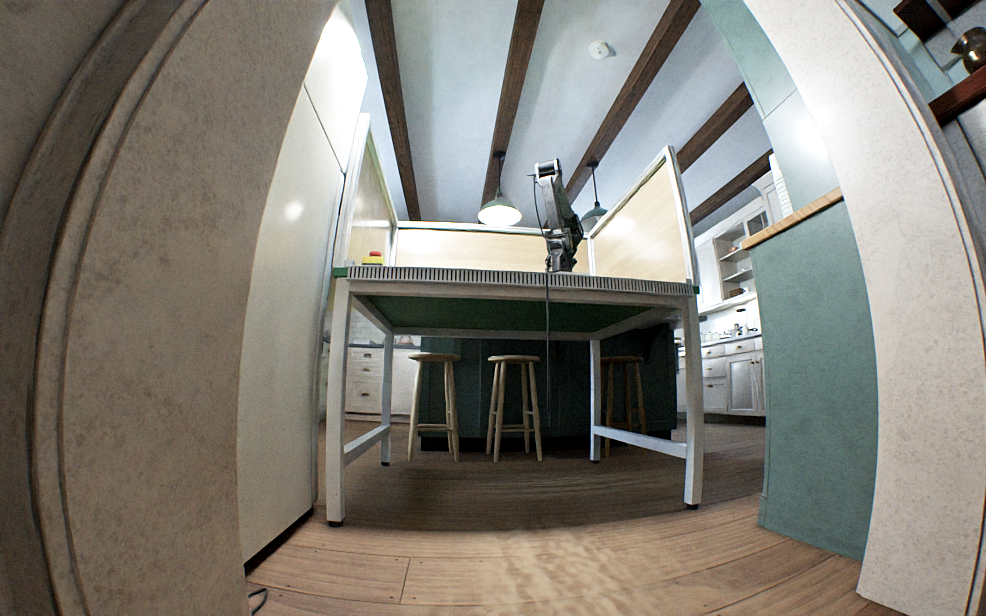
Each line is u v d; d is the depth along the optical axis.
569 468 1.795
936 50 0.312
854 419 0.531
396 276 1.022
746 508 0.921
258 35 0.265
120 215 0.157
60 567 0.087
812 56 0.452
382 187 1.629
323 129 0.960
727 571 0.577
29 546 0.080
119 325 0.165
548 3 1.562
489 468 1.824
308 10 0.352
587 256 2.166
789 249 0.757
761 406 2.713
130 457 0.166
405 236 2.083
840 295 0.595
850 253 0.559
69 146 0.126
